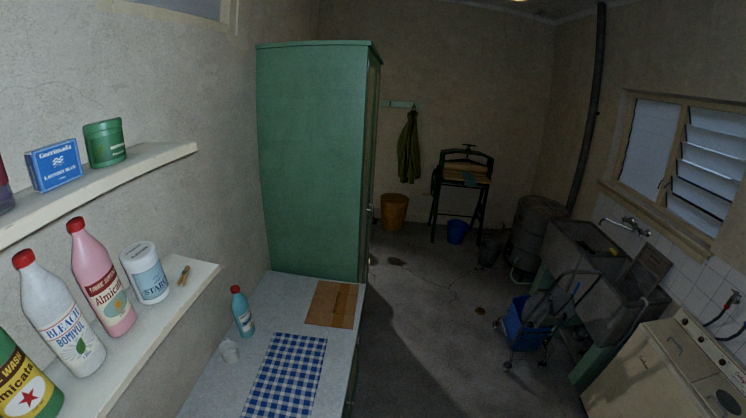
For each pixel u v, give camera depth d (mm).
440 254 3172
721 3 561
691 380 566
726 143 777
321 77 1033
